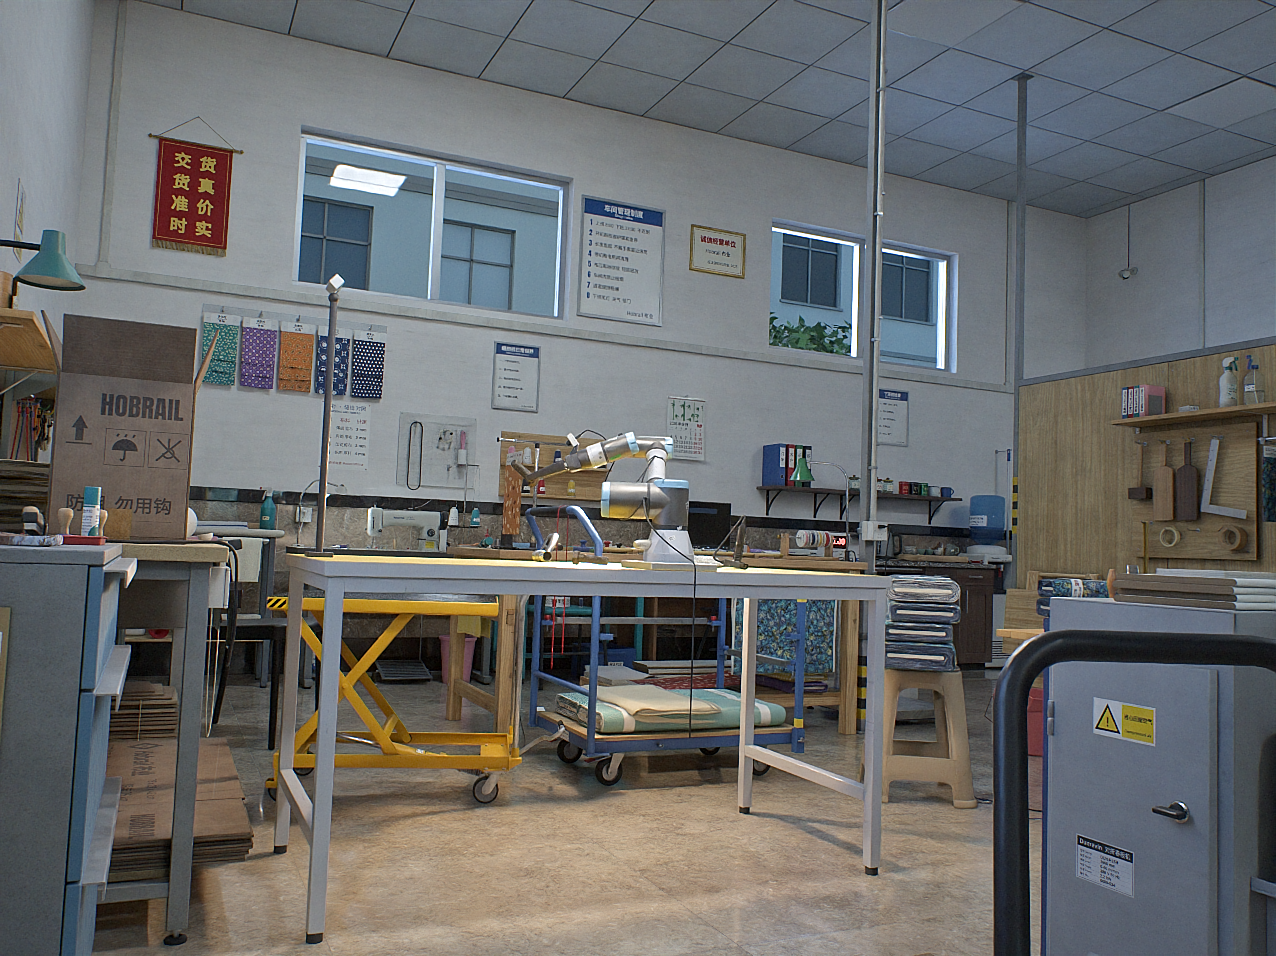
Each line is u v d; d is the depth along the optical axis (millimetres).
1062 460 6051
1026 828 743
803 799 3509
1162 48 6132
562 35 6246
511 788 3509
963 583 7735
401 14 6071
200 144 6110
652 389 7310
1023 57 6304
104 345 2117
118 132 5948
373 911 2307
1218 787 1300
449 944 2135
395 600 3274
